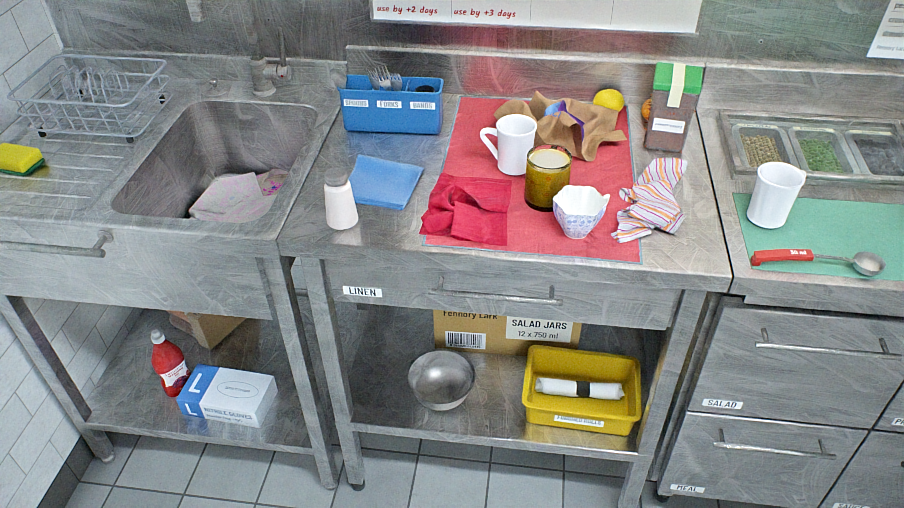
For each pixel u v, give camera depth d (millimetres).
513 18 1472
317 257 1255
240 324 2052
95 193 1359
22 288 1442
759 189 1200
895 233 1225
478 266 1216
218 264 1312
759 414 1427
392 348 1819
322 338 1457
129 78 1685
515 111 1430
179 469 1930
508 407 1679
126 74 1583
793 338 1270
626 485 1683
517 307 1314
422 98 1422
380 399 1702
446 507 1835
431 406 1633
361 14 1524
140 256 1327
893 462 1472
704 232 1235
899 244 1203
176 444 1989
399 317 1899
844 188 1321
